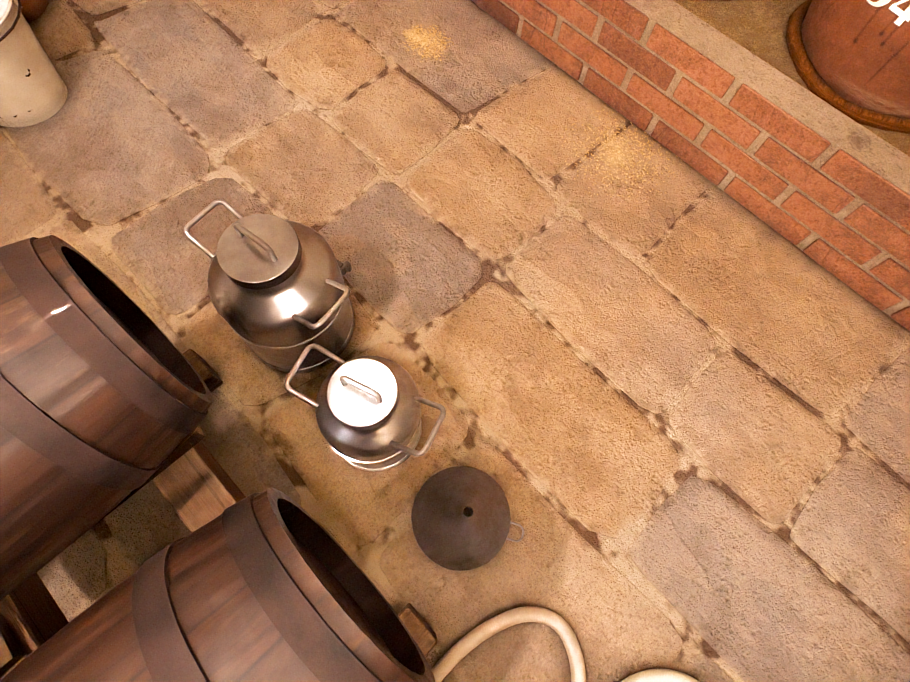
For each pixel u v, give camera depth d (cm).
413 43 156.1
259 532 47.7
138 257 122.0
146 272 120.6
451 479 102.6
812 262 135.2
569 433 113.0
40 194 126.7
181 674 39.8
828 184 119.1
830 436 116.8
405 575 99.8
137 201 127.8
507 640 96.7
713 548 105.6
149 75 143.7
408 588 98.9
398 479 106.7
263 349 100.8
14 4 119.0
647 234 135.0
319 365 112.7
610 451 112.0
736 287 130.4
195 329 116.0
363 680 43.0
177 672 39.8
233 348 114.9
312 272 93.4
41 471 51.4
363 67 150.8
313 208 130.7
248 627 42.1
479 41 158.3
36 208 125.1
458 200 134.8
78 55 145.2
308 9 158.7
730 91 122.3
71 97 138.9
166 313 117.3
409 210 132.4
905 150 119.7
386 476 106.7
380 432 88.6
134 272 120.5
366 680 43.1
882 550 107.8
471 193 135.9
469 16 162.4
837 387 121.7
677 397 118.3
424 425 111.4
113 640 42.6
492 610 98.5
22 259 54.1
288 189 132.4
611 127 148.6
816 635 100.7
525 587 100.4
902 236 114.7
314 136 139.5
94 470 55.0
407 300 122.5
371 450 88.7
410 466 107.9
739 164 132.4
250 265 86.1
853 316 129.6
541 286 126.6
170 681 39.5
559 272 128.4
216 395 110.8
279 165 135.1
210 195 130.0
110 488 58.5
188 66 146.0
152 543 98.8
